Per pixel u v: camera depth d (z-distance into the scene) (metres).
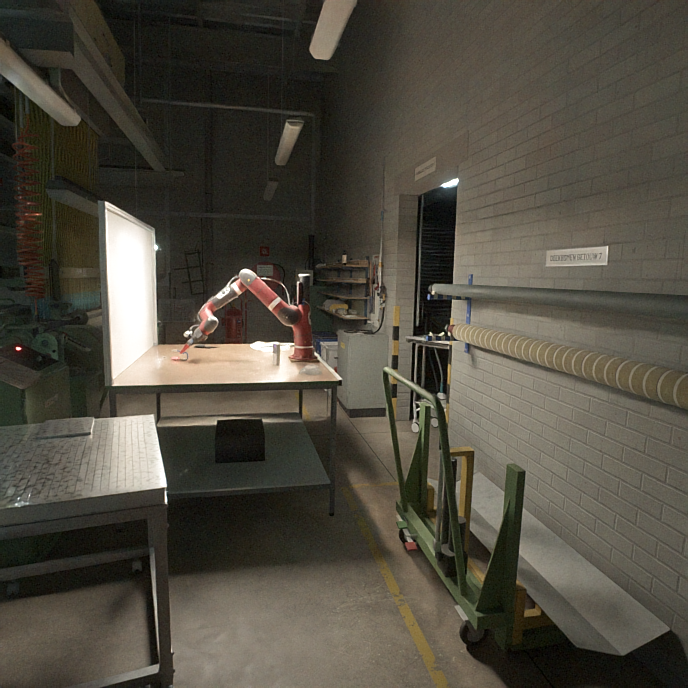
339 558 2.589
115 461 1.787
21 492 1.508
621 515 1.998
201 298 9.398
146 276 3.868
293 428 4.059
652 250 1.842
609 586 2.002
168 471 3.107
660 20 1.775
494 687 1.764
